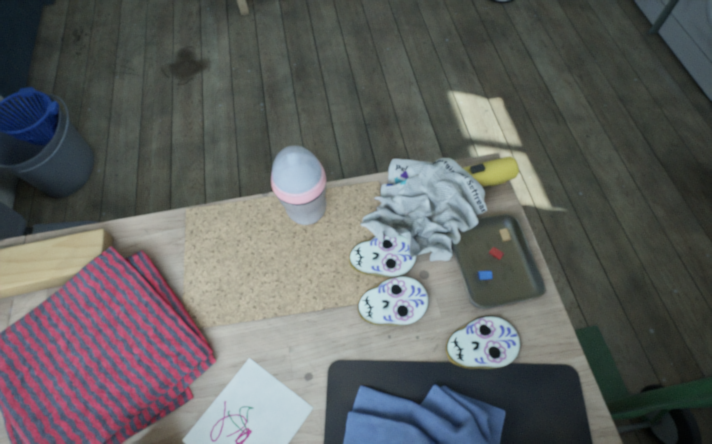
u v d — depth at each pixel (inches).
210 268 26.03
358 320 24.43
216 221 27.52
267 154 74.35
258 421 22.13
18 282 24.87
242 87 81.87
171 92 81.89
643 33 85.03
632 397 29.01
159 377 22.42
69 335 23.25
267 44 87.15
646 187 68.94
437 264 25.84
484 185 27.10
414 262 25.42
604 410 21.89
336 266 25.84
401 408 21.87
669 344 57.68
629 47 83.41
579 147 73.02
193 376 22.82
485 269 25.47
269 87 81.63
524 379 22.60
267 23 90.11
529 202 68.36
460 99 78.70
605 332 58.66
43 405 21.63
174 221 27.78
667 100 77.03
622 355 57.21
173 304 24.32
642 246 64.29
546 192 69.10
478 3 90.86
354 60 84.21
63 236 27.53
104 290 24.20
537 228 66.21
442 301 24.79
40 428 21.10
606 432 21.43
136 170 73.72
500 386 22.48
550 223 66.54
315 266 25.88
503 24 87.62
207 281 25.65
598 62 81.88
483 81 80.58
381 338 23.93
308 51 85.80
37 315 23.62
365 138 75.26
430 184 25.78
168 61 85.80
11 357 22.57
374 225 25.68
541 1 90.48
